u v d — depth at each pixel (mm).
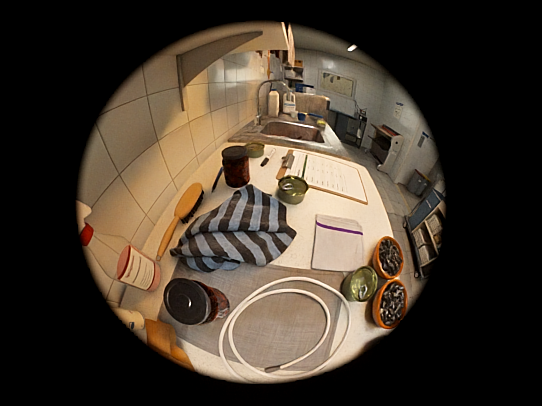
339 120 2602
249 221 281
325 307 174
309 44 1181
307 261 255
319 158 522
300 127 903
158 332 100
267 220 305
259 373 80
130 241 223
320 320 159
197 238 254
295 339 137
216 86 418
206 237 254
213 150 599
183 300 109
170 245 271
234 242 250
